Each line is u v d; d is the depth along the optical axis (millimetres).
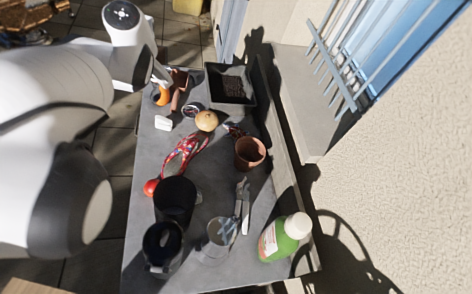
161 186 600
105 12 476
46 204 210
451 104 407
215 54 2650
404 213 484
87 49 498
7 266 1210
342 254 653
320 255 748
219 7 2511
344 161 655
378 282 540
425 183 446
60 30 2228
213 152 903
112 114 1868
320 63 911
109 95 352
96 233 257
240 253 724
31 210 205
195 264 676
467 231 381
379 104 549
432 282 430
